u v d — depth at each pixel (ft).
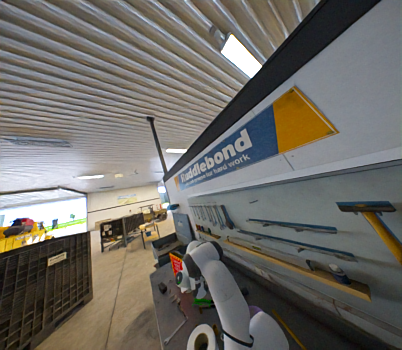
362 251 1.374
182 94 9.739
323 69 1.468
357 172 1.321
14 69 6.030
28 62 5.892
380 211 1.220
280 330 1.134
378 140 1.222
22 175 17.369
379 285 1.308
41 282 5.099
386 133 1.179
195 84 9.108
